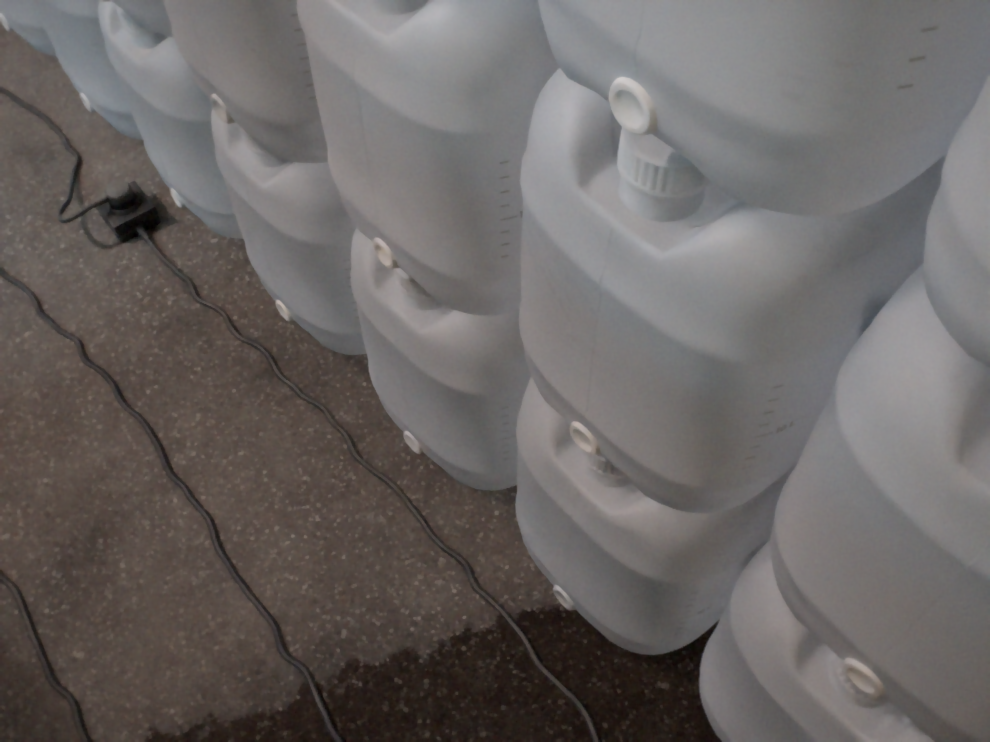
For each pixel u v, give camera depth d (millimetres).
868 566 683
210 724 1195
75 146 1729
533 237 779
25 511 1351
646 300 689
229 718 1198
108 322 1522
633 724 1188
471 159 824
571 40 607
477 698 1207
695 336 678
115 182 1577
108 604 1278
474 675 1222
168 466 1378
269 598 1279
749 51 500
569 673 1222
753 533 976
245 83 1050
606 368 786
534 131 720
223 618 1266
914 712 757
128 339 1504
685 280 650
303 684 1219
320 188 1180
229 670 1230
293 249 1267
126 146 1727
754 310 642
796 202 570
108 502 1357
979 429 576
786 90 505
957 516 584
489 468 1256
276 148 1121
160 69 1314
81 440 1410
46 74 1831
